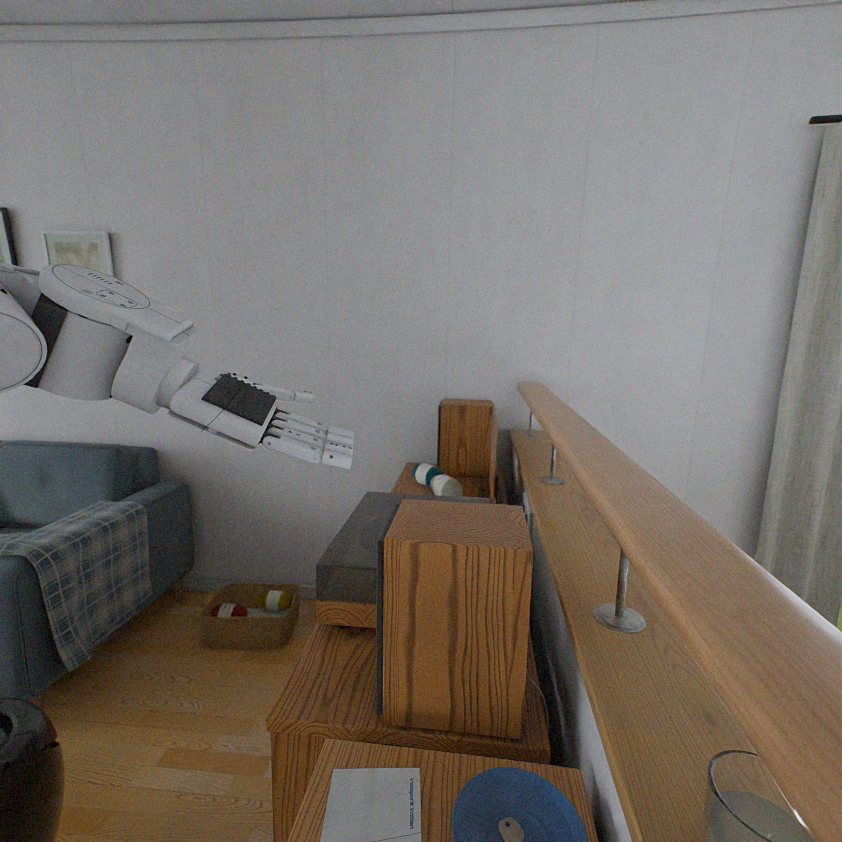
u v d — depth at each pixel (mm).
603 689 589
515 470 1938
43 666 1577
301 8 1850
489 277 2019
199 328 2204
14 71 2085
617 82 1840
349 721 740
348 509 2289
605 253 1952
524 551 653
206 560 2426
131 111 2060
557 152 1905
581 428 1078
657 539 508
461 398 2128
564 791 596
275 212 2069
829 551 2003
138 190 2118
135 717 1679
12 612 1490
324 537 2330
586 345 2027
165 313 444
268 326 2166
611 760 501
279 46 1948
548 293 2005
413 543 669
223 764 1504
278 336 2169
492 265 2009
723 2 1751
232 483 2331
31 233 2208
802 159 1822
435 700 712
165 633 2121
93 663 1939
